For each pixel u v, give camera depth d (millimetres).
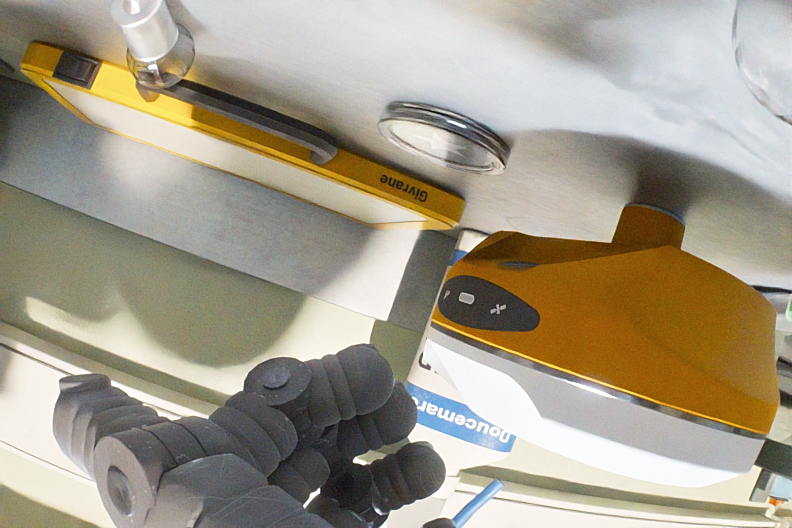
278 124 230
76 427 64
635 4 83
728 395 133
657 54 96
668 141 133
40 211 409
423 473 110
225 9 143
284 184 374
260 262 443
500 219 328
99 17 174
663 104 115
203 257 430
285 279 449
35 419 379
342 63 163
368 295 467
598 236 276
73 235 419
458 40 124
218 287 456
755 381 142
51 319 416
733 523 595
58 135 390
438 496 393
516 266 171
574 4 91
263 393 91
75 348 423
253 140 264
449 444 384
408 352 502
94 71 234
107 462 58
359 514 108
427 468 110
